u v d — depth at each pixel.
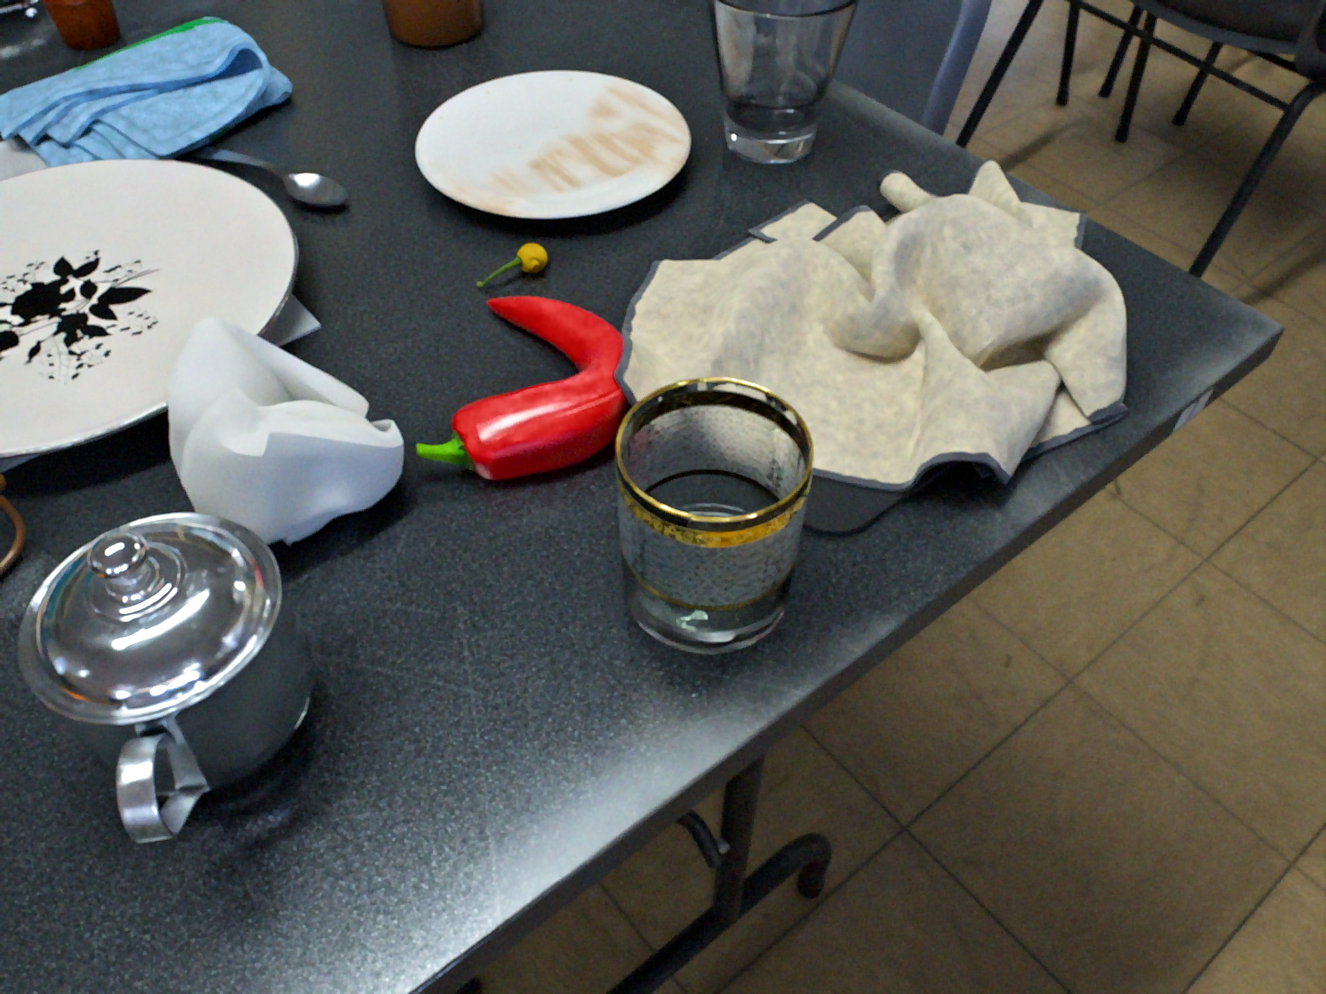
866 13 0.865
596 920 1.110
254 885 0.389
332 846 0.399
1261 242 1.913
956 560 0.492
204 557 0.372
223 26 0.759
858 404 0.549
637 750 0.427
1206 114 2.212
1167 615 1.371
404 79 0.784
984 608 1.376
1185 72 2.331
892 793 1.207
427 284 0.624
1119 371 0.548
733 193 0.688
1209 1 1.432
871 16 0.860
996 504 0.514
